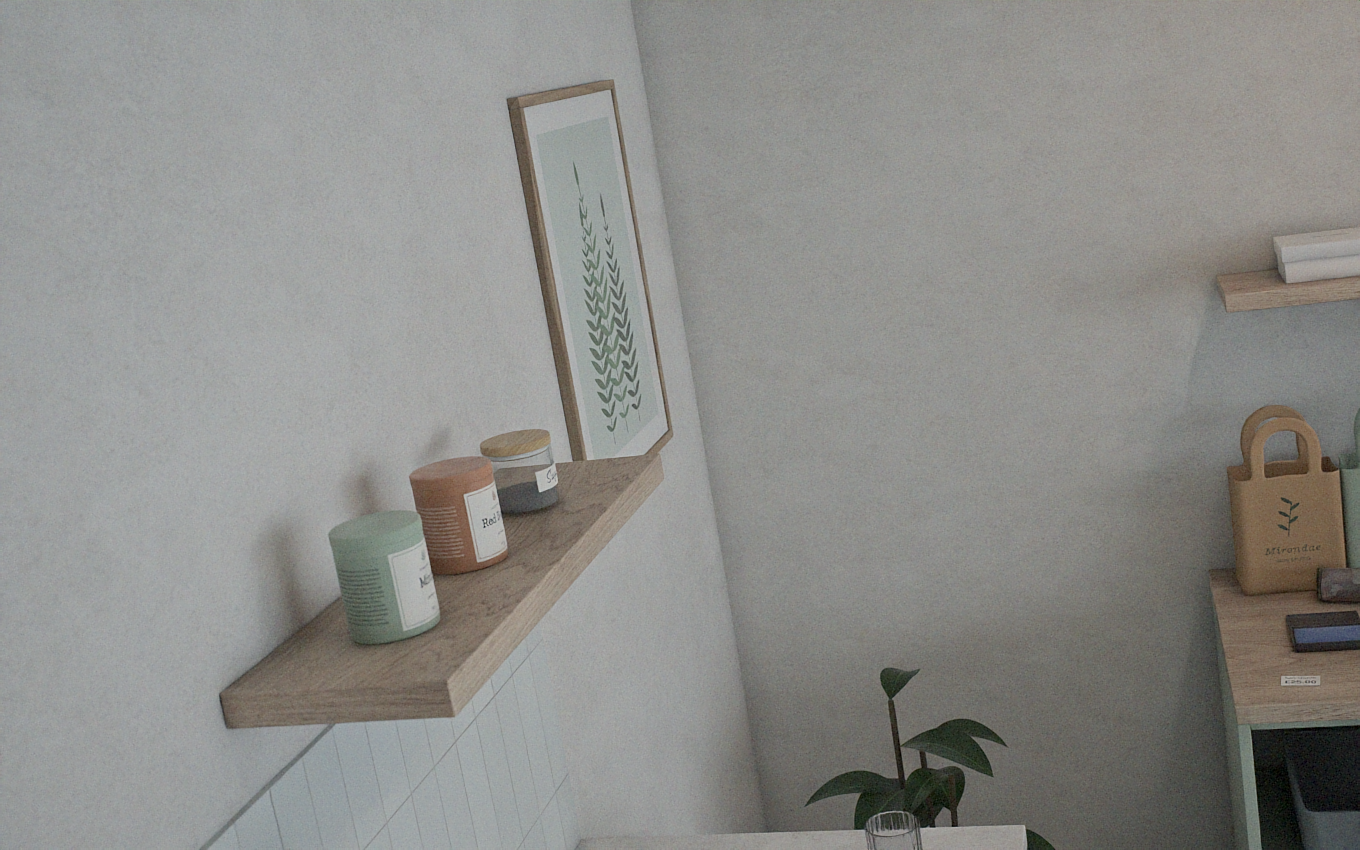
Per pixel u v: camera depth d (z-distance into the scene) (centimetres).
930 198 290.7
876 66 287.0
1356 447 270.4
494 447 185.1
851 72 288.3
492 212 218.8
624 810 246.6
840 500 308.9
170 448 140.8
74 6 133.8
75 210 131.3
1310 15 269.0
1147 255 284.7
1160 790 309.0
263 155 161.2
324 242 171.8
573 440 238.8
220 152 153.5
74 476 127.8
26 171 125.8
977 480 301.8
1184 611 299.2
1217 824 308.1
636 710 256.9
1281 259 264.8
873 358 300.5
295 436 161.8
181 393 143.2
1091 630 304.1
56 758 122.4
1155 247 284.0
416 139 197.2
